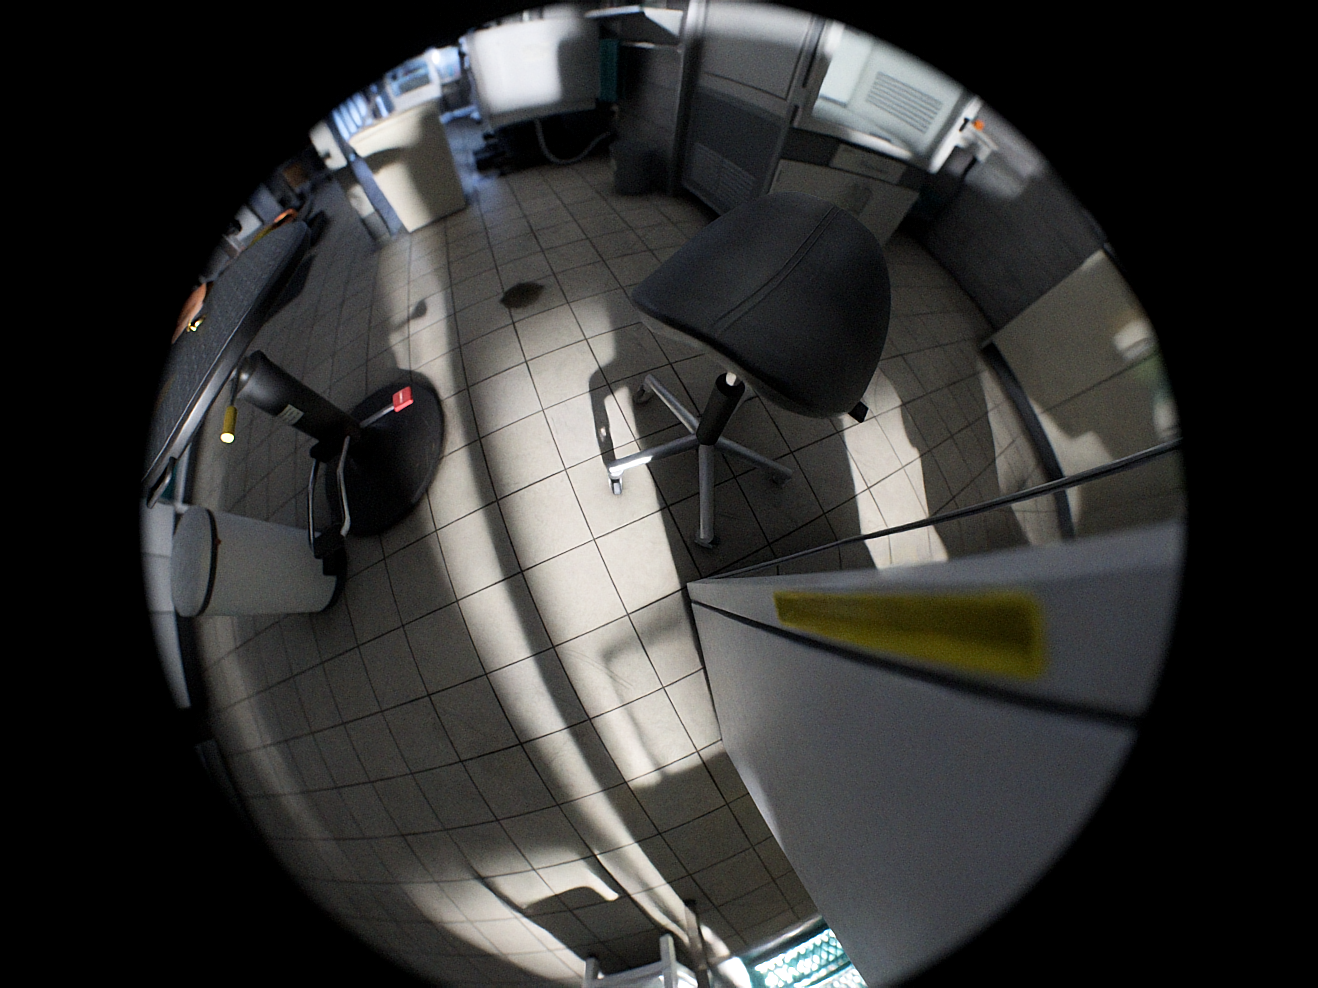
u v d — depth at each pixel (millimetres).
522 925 464
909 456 902
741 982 293
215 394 155
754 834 612
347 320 849
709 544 718
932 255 1355
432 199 910
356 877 403
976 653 76
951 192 959
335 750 533
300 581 512
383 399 751
